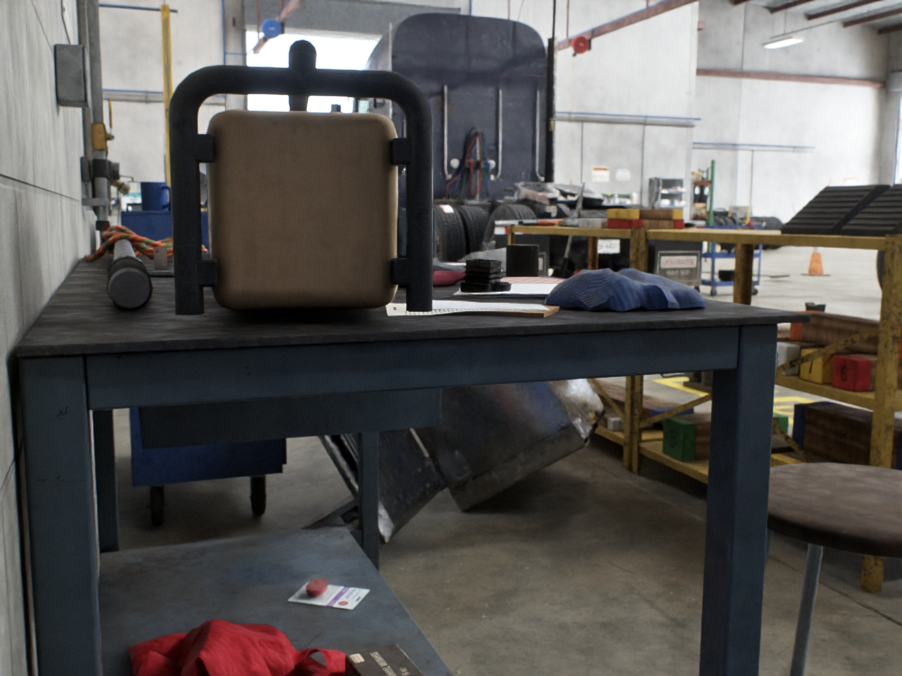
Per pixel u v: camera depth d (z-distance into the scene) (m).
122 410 4.585
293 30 17.950
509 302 0.971
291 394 0.716
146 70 17.373
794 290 12.285
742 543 0.889
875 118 31.177
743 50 28.997
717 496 0.901
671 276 9.675
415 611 2.281
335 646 1.630
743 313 0.874
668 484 3.372
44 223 1.026
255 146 0.739
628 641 2.126
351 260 0.765
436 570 2.544
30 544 0.663
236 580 1.921
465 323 0.781
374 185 0.760
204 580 1.920
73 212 1.731
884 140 31.301
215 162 0.739
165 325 0.756
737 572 0.891
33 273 0.867
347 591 1.864
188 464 2.836
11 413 0.652
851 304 10.360
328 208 0.756
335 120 0.750
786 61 29.616
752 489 0.884
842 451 2.716
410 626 1.711
